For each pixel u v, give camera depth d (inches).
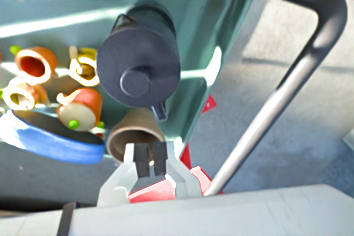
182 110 17.75
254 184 81.05
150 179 75.75
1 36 13.26
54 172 70.61
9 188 75.32
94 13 12.66
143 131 18.27
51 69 13.28
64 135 12.47
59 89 15.90
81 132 15.95
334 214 3.46
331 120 61.00
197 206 3.55
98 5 12.39
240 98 54.44
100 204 3.85
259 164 72.99
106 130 18.81
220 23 13.36
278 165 73.88
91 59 13.08
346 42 46.03
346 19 7.12
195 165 71.69
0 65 14.48
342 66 49.80
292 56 47.57
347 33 44.75
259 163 72.63
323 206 3.58
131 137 17.58
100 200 3.91
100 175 72.85
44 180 73.22
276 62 48.34
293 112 58.36
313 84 52.69
